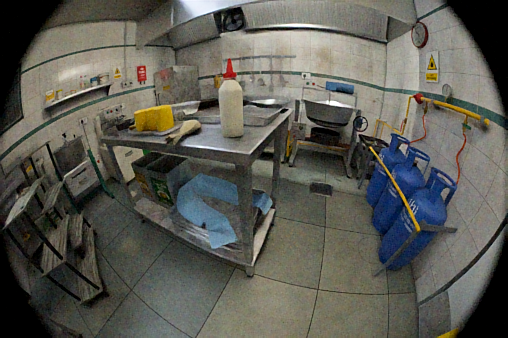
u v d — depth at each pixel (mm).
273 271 891
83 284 456
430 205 480
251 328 574
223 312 653
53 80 528
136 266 822
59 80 622
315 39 1609
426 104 664
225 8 1045
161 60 2169
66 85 765
